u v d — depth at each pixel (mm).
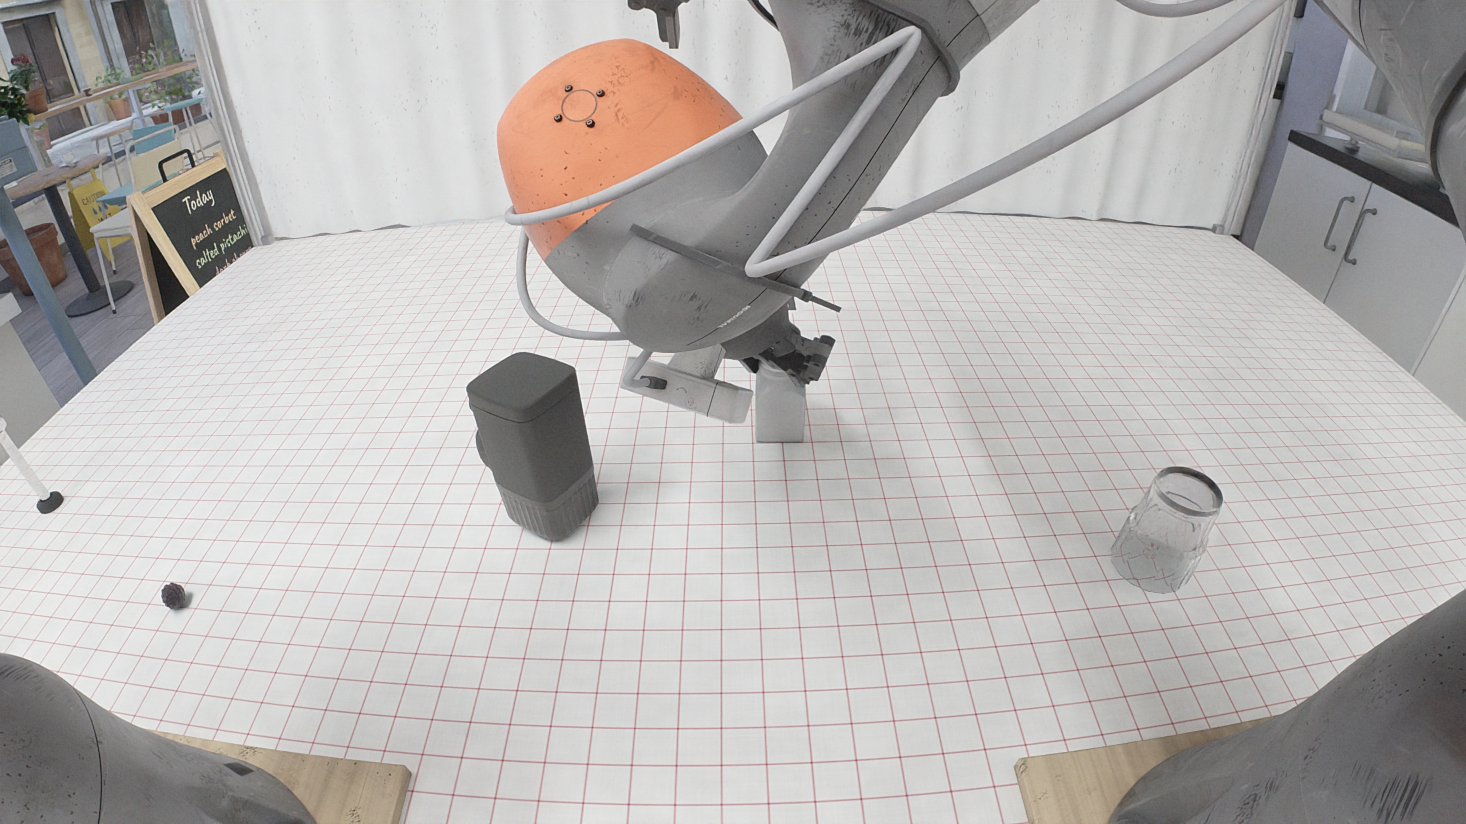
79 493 587
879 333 849
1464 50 128
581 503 561
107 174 3848
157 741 276
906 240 1100
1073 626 495
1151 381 774
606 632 494
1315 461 652
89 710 229
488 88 1056
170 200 1585
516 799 385
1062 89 1078
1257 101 1059
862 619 506
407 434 681
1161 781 343
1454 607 214
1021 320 886
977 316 891
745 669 471
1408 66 156
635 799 390
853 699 451
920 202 208
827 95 273
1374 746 198
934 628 499
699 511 598
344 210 1161
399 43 979
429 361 796
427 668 459
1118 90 1071
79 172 2390
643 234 303
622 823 377
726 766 410
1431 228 1301
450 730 421
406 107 1049
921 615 509
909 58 259
